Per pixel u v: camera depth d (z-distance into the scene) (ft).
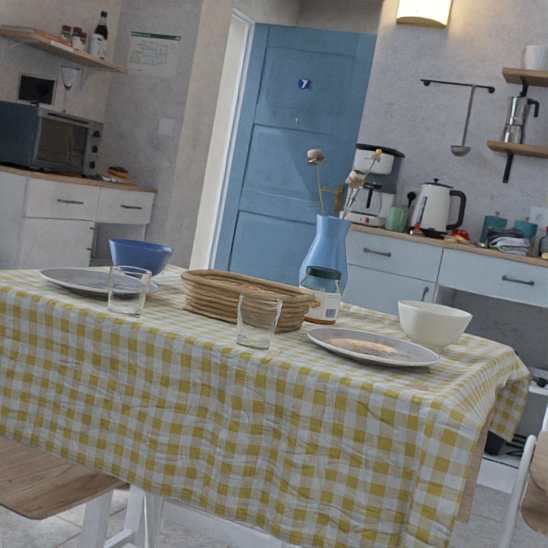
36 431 3.749
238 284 4.185
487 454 9.700
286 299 3.897
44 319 3.668
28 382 3.759
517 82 10.304
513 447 9.697
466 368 3.913
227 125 18.109
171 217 12.789
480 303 10.697
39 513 3.737
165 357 3.387
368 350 3.819
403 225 9.780
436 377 3.601
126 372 3.529
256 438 3.299
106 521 5.347
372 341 4.038
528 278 9.083
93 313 3.549
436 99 10.874
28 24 11.013
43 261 10.397
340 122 16.800
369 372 3.446
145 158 12.803
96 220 11.310
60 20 11.604
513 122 10.000
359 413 3.087
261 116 17.460
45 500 3.839
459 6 10.696
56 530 6.496
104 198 11.374
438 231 9.992
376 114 11.225
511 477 9.414
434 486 2.943
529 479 5.466
